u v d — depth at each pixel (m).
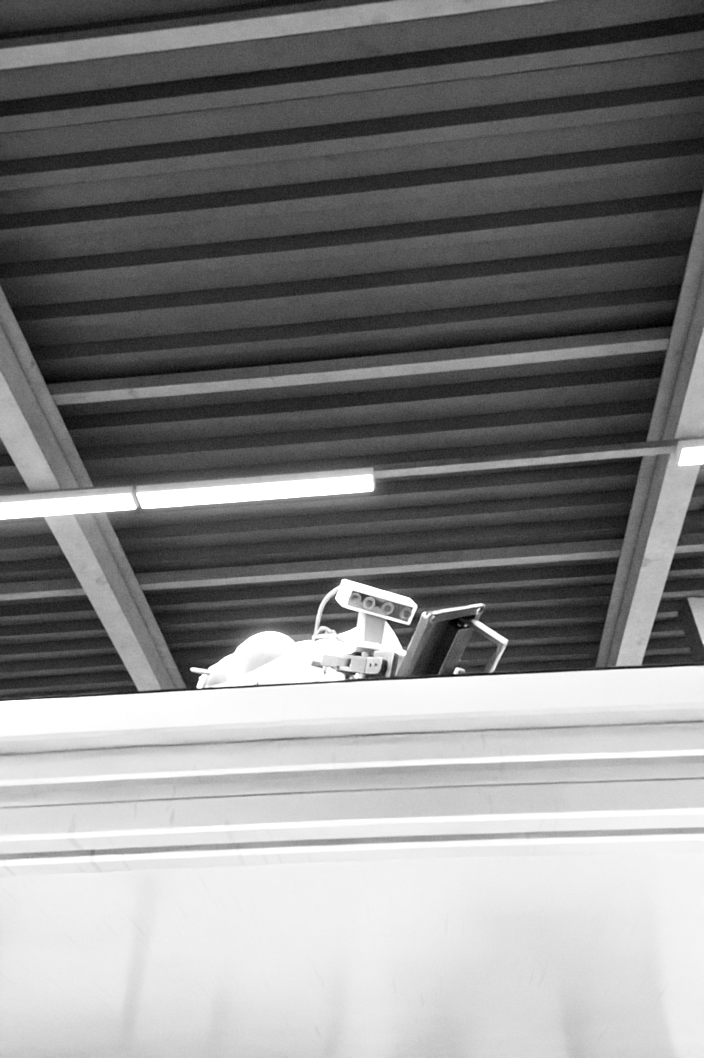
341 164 4.502
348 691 0.332
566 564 6.976
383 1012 0.658
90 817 0.320
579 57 4.035
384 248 4.763
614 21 4.004
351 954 0.547
